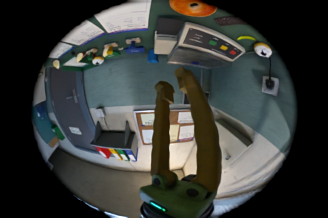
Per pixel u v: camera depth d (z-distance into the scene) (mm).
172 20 78
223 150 375
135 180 1001
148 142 809
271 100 127
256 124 220
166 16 70
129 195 594
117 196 483
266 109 161
